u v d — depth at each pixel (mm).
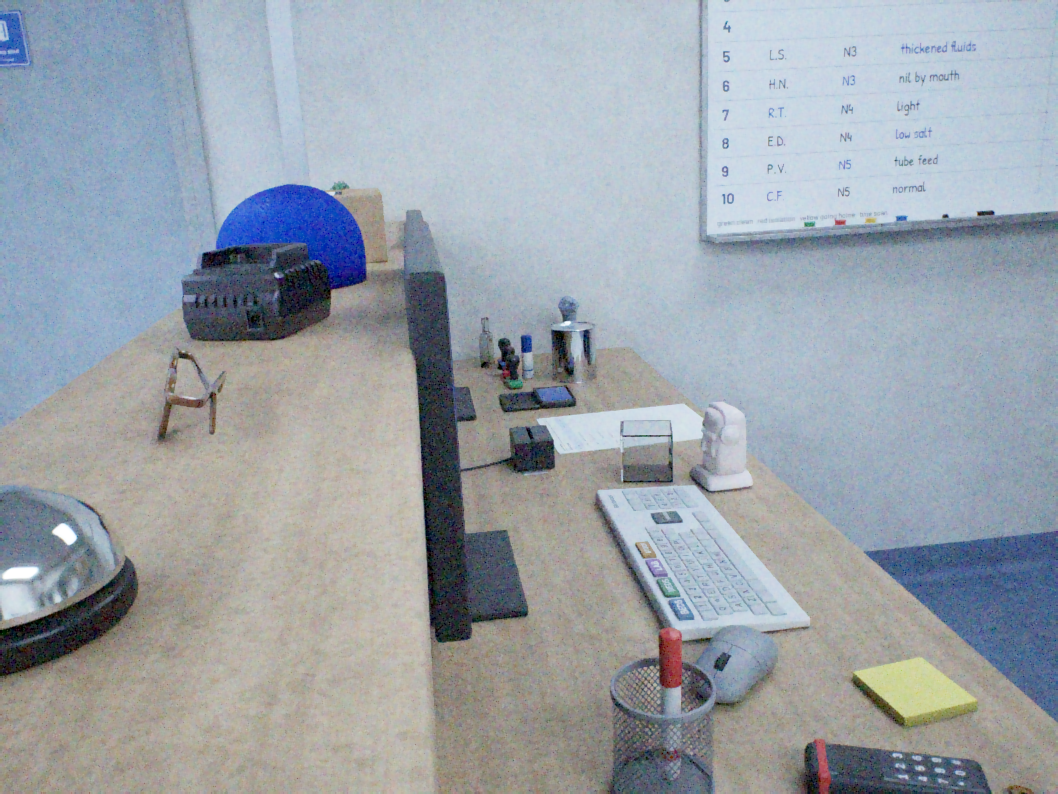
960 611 2402
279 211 1056
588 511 1286
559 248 2206
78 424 581
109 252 2203
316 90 2039
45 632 298
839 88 2175
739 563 1071
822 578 1059
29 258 2184
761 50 2127
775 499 1293
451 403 759
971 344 2417
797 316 2333
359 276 1137
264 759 248
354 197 1318
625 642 946
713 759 762
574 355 1953
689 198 2214
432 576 800
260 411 589
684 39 2112
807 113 2181
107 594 320
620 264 2236
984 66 2205
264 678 286
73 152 2133
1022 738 768
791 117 2179
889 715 807
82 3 2052
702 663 849
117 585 326
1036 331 2432
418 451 501
